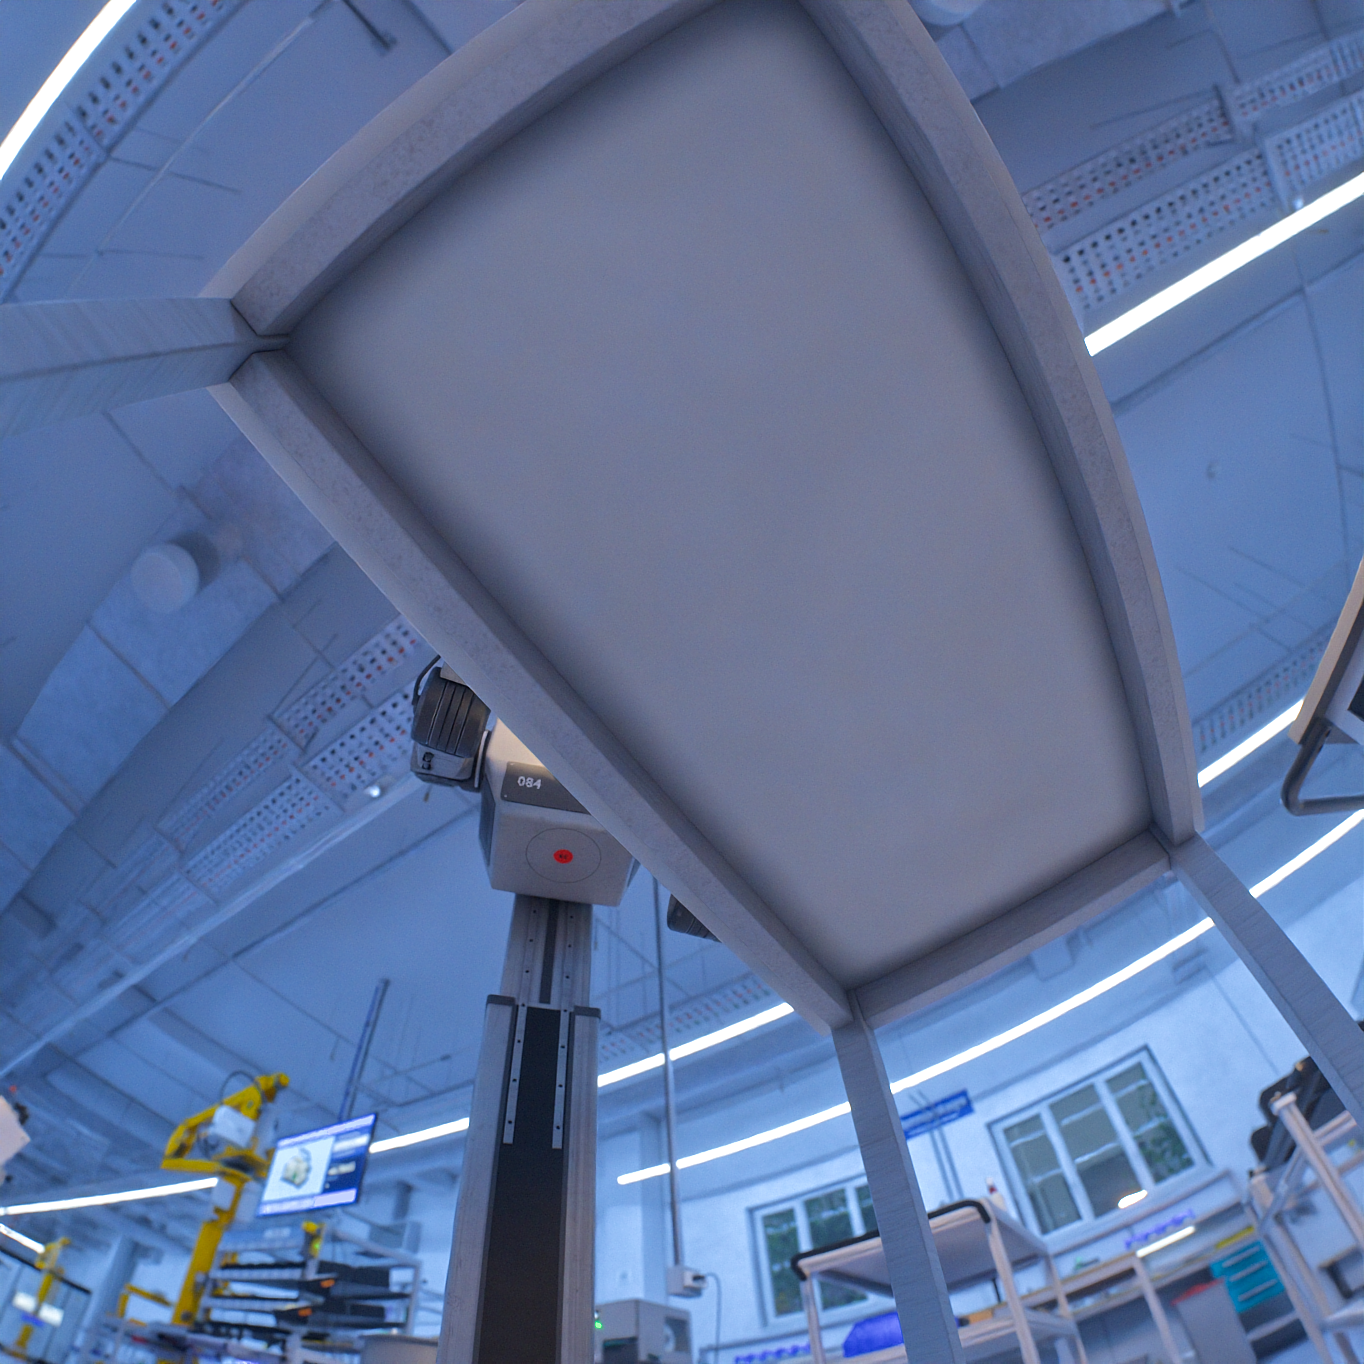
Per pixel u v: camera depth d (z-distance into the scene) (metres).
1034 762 0.653
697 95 0.368
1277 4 2.256
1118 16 2.087
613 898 1.071
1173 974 5.422
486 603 0.529
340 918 5.899
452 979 6.345
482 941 6.050
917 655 0.587
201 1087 7.830
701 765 0.639
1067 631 0.578
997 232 0.372
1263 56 2.468
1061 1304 1.709
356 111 2.882
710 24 0.341
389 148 0.340
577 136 0.381
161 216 3.039
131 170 2.863
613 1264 6.171
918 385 0.472
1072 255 2.335
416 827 5.347
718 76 0.361
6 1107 1.836
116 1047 7.434
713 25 0.342
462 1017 6.682
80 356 0.236
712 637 0.574
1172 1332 3.189
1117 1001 5.639
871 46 0.313
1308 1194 1.409
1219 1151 3.999
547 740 0.561
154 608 2.918
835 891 0.731
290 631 4.461
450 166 0.360
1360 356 3.439
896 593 0.557
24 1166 8.195
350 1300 3.349
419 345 0.450
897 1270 0.523
